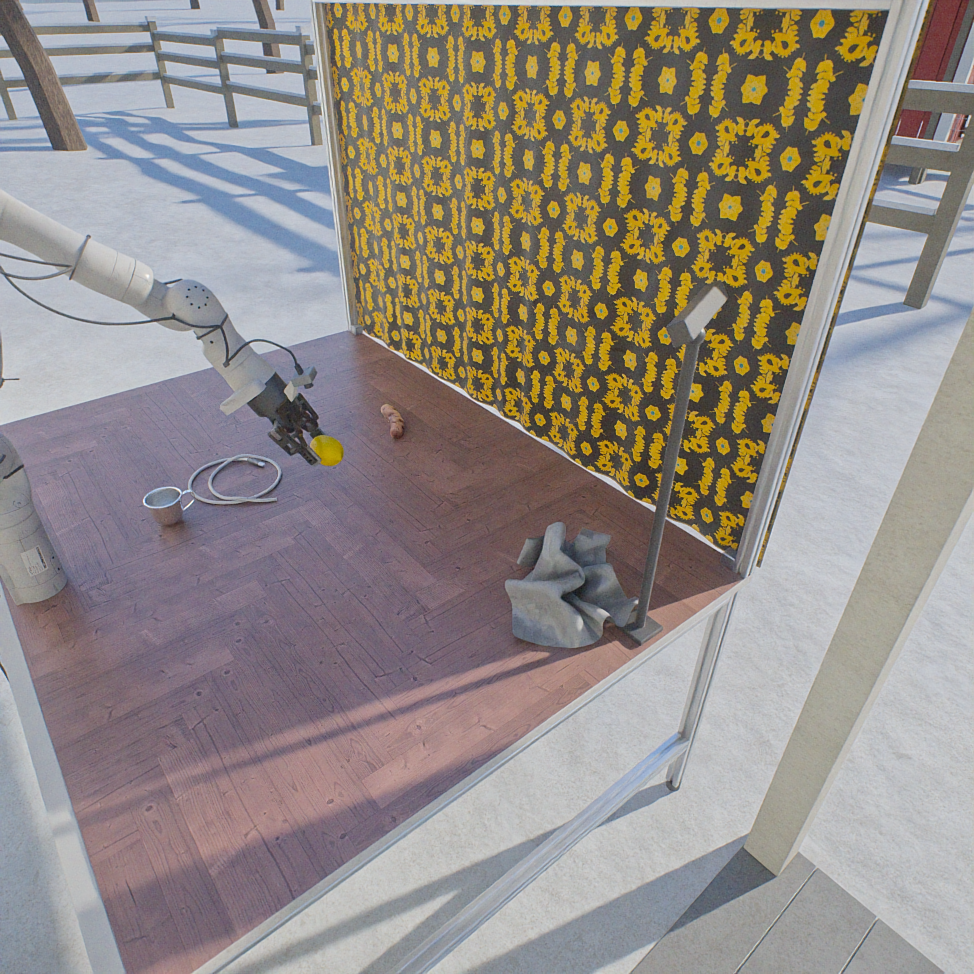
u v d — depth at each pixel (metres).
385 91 1.749
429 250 1.846
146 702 1.104
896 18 0.835
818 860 1.630
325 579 1.337
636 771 1.570
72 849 0.917
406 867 1.615
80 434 1.778
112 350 3.967
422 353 2.083
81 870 0.895
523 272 1.598
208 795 0.976
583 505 1.533
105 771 1.006
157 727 1.066
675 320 0.848
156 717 1.081
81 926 0.841
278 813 0.954
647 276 1.317
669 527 1.470
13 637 1.219
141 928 0.836
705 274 1.210
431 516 1.500
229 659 1.176
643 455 1.485
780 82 1.005
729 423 1.287
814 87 0.966
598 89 1.249
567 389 1.615
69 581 1.332
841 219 0.972
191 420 1.837
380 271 2.089
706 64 1.079
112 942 0.827
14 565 1.232
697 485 1.413
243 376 1.163
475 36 1.439
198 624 1.241
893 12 0.834
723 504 1.364
